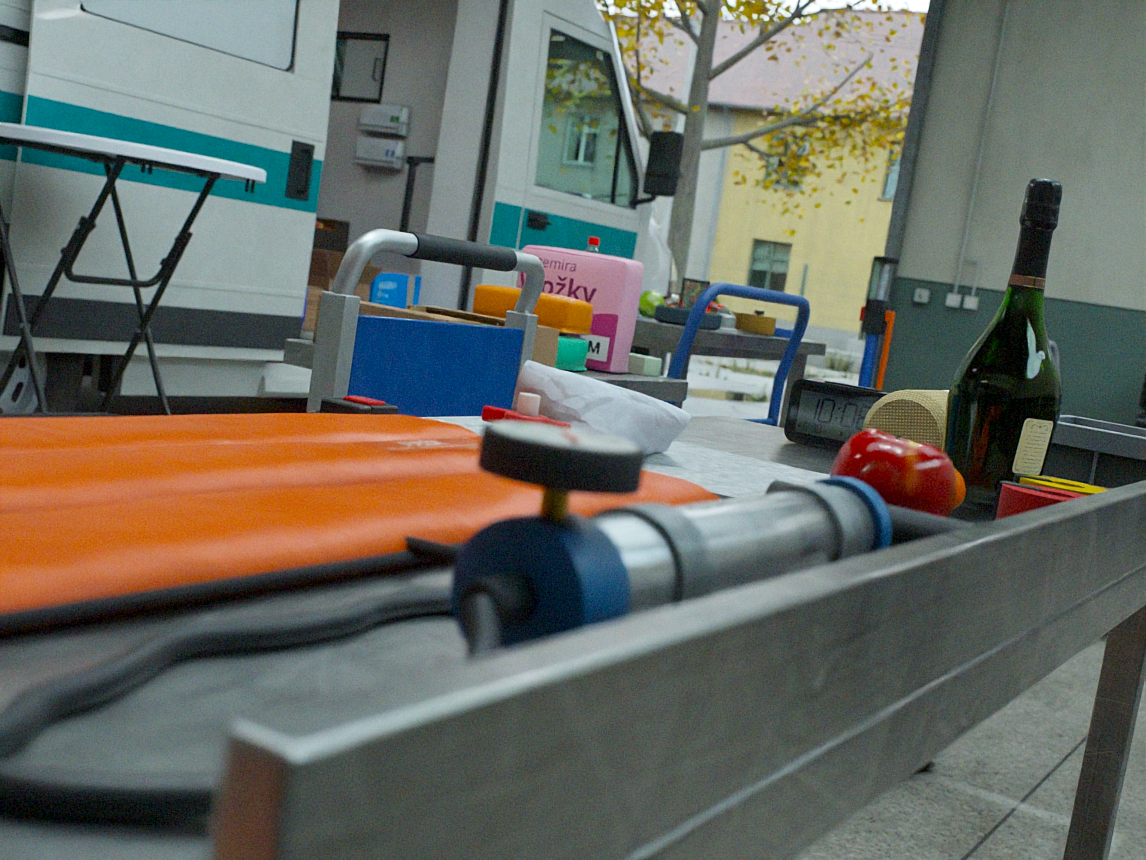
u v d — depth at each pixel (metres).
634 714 0.351
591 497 0.810
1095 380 8.149
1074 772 3.209
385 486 0.737
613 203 7.267
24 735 0.370
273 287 5.133
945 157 8.584
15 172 4.229
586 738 0.331
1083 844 1.485
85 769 0.368
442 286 6.465
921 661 0.570
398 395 1.625
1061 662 0.836
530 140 6.526
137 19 4.437
